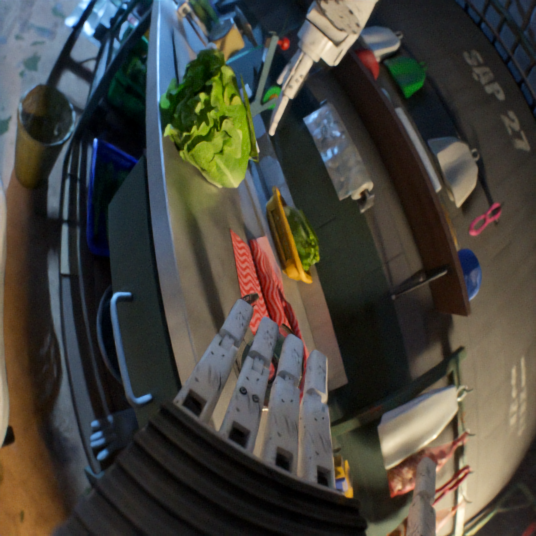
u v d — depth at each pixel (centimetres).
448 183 51.1
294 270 55.4
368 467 60.6
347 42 27.1
